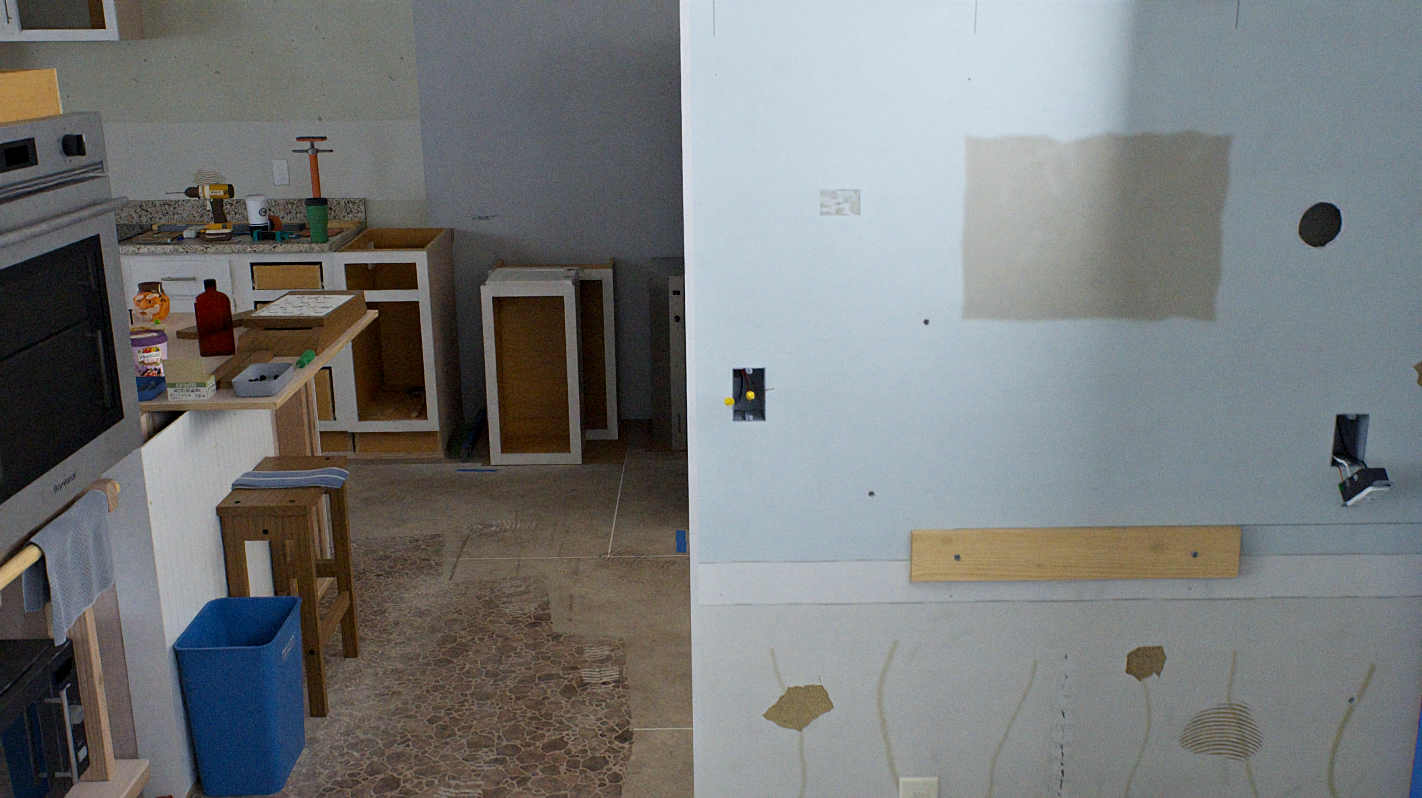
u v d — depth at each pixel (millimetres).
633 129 6158
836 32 2185
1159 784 2543
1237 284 2297
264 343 3859
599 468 5808
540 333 6014
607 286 6006
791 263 2282
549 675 3988
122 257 5660
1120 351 2326
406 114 6134
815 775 2533
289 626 3441
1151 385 2342
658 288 5921
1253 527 2411
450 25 6035
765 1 2171
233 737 3345
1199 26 2187
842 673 2479
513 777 3459
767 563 2422
